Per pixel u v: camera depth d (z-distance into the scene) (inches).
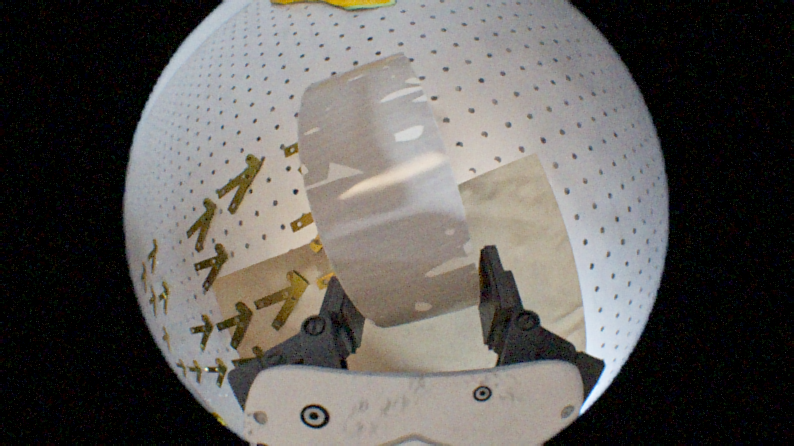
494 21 9.26
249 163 10.15
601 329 7.81
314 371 2.55
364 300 4.08
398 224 3.57
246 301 9.94
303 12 10.84
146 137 12.97
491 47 9.21
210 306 10.32
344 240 3.66
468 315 8.64
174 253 10.98
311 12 10.74
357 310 4.63
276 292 9.62
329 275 9.34
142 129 13.64
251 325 9.84
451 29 9.52
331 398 2.26
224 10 10.64
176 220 11.07
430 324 8.81
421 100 3.53
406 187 3.48
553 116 8.67
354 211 3.57
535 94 8.82
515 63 9.02
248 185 10.31
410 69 3.83
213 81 11.45
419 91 3.58
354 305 4.46
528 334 3.26
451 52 9.43
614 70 8.11
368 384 2.41
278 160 10.15
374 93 3.74
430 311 4.55
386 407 2.16
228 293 10.12
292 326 9.54
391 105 3.60
